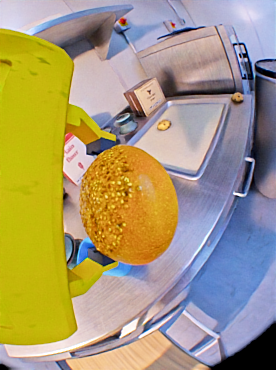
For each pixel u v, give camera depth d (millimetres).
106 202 62
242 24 659
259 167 661
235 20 695
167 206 55
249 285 333
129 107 822
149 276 203
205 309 407
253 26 542
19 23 425
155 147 484
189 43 463
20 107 57
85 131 99
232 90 467
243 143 282
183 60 560
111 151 81
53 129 68
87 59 679
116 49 750
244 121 323
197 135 408
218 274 561
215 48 388
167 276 186
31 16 441
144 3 760
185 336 292
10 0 318
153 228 53
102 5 612
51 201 61
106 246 64
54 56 72
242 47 931
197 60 504
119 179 63
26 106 59
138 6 742
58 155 68
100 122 801
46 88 68
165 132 517
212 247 617
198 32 386
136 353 111
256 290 258
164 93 821
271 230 477
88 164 592
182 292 608
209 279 574
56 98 71
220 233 646
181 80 662
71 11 539
